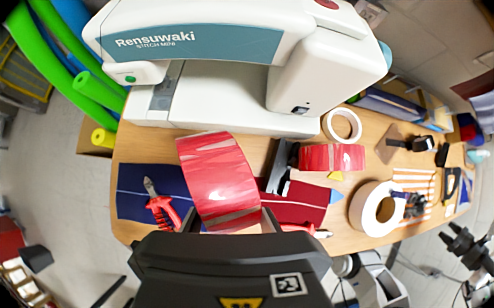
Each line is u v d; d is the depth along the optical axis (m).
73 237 0.848
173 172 0.330
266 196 0.345
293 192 0.351
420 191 0.397
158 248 0.071
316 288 0.052
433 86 0.376
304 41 0.117
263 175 0.351
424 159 0.415
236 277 0.061
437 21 0.122
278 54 0.145
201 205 0.117
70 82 0.279
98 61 0.336
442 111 0.359
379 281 0.365
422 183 0.401
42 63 0.153
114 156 0.320
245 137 0.356
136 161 0.325
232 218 0.130
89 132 0.594
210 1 0.091
